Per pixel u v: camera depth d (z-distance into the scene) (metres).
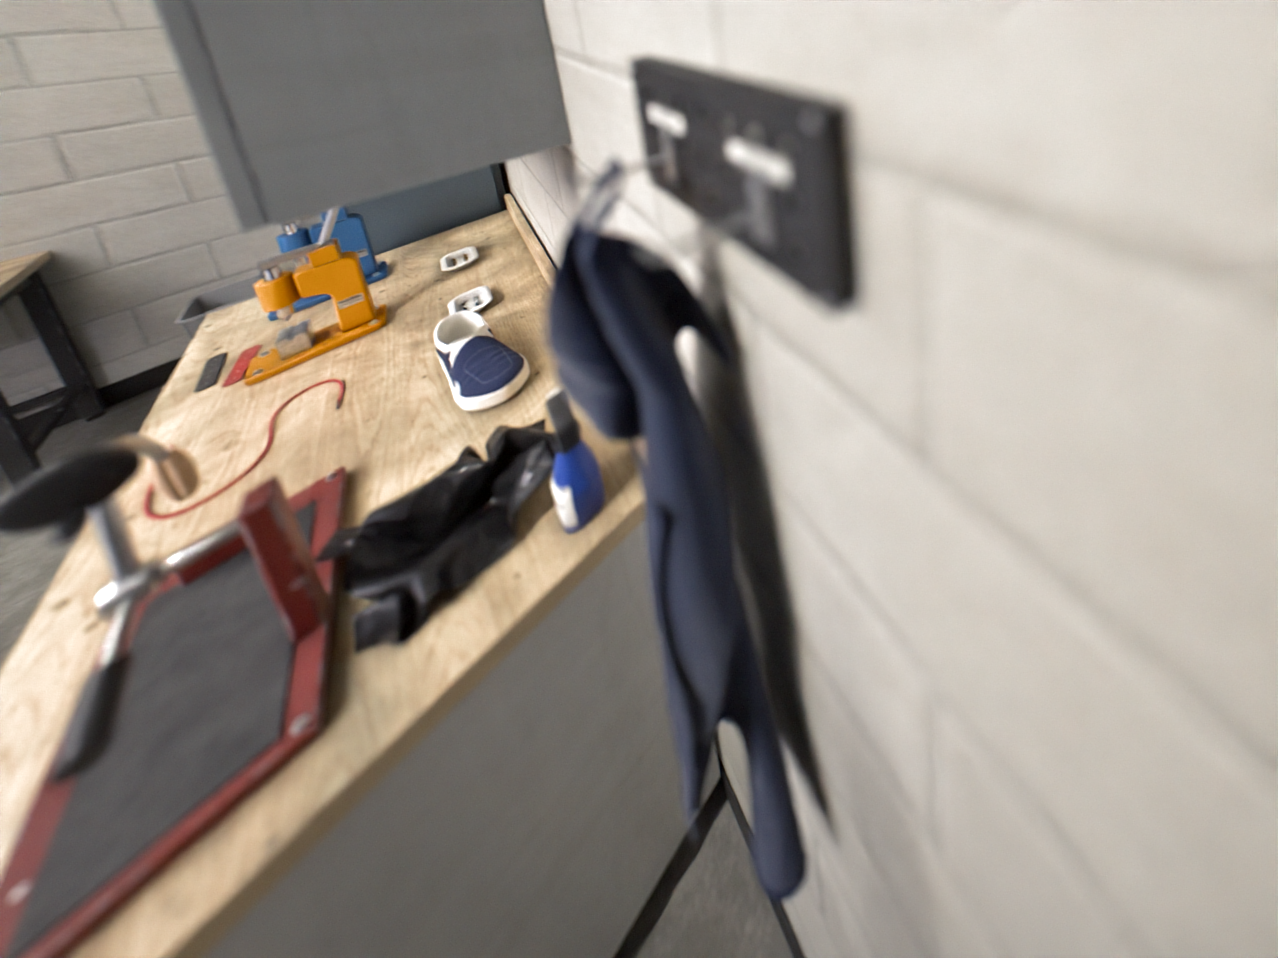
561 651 0.564
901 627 0.300
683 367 0.371
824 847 0.501
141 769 0.415
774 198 0.270
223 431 0.760
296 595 0.490
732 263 0.380
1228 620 0.152
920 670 0.294
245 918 0.374
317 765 0.426
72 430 1.602
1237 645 0.152
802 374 0.330
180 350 1.804
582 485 0.602
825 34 0.241
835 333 0.289
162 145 1.734
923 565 0.269
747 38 0.296
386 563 0.558
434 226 1.373
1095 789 0.208
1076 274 0.167
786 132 0.248
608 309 0.321
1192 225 0.138
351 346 0.934
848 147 0.245
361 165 0.539
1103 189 0.155
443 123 0.595
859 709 0.370
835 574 0.354
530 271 1.162
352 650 0.500
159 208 1.740
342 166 0.527
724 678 0.371
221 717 0.443
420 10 0.569
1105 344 0.164
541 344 0.922
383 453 0.714
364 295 0.973
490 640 0.505
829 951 0.565
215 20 0.450
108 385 1.685
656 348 0.344
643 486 0.422
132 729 0.438
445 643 0.503
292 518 0.498
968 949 0.319
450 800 0.483
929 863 0.335
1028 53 0.164
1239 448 0.140
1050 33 0.157
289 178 0.496
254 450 0.726
